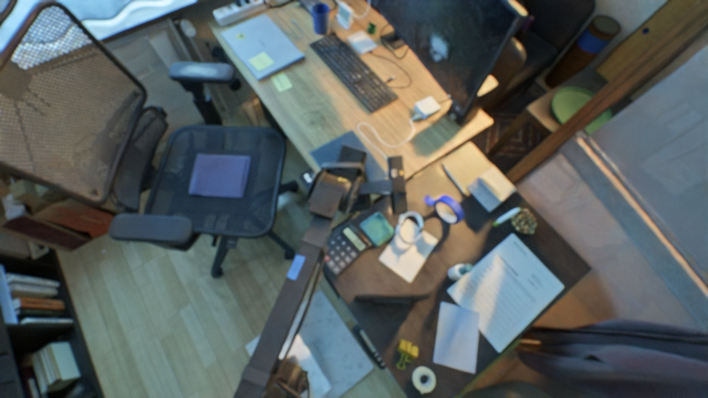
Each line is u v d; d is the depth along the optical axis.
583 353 0.829
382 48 1.267
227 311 1.535
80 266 1.602
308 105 1.139
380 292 0.880
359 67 1.198
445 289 0.888
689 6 1.458
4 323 1.140
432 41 0.869
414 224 0.960
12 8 0.691
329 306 1.546
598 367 0.727
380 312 0.859
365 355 1.462
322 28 1.251
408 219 0.971
